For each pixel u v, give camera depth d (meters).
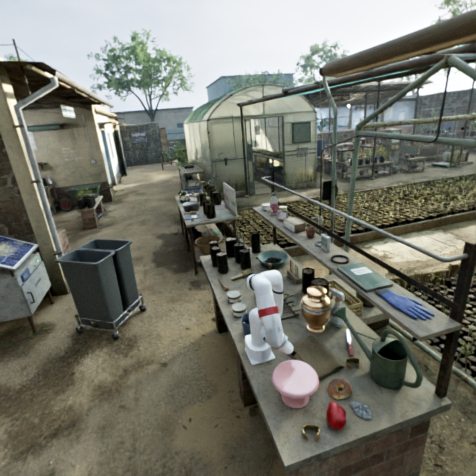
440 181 7.327
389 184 8.258
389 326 2.864
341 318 1.552
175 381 2.438
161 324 3.162
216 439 1.961
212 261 2.563
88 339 3.014
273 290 1.458
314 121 8.044
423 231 4.960
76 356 2.795
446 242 4.496
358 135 2.799
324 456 1.108
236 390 2.315
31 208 3.458
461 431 1.897
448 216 5.108
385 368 1.289
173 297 3.650
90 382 2.490
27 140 3.182
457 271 3.745
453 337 1.147
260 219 5.608
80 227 6.636
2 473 1.865
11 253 3.090
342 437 1.139
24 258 3.100
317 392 1.331
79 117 7.918
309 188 8.507
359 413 1.209
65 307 3.607
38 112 7.628
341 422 1.140
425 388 1.309
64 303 3.693
